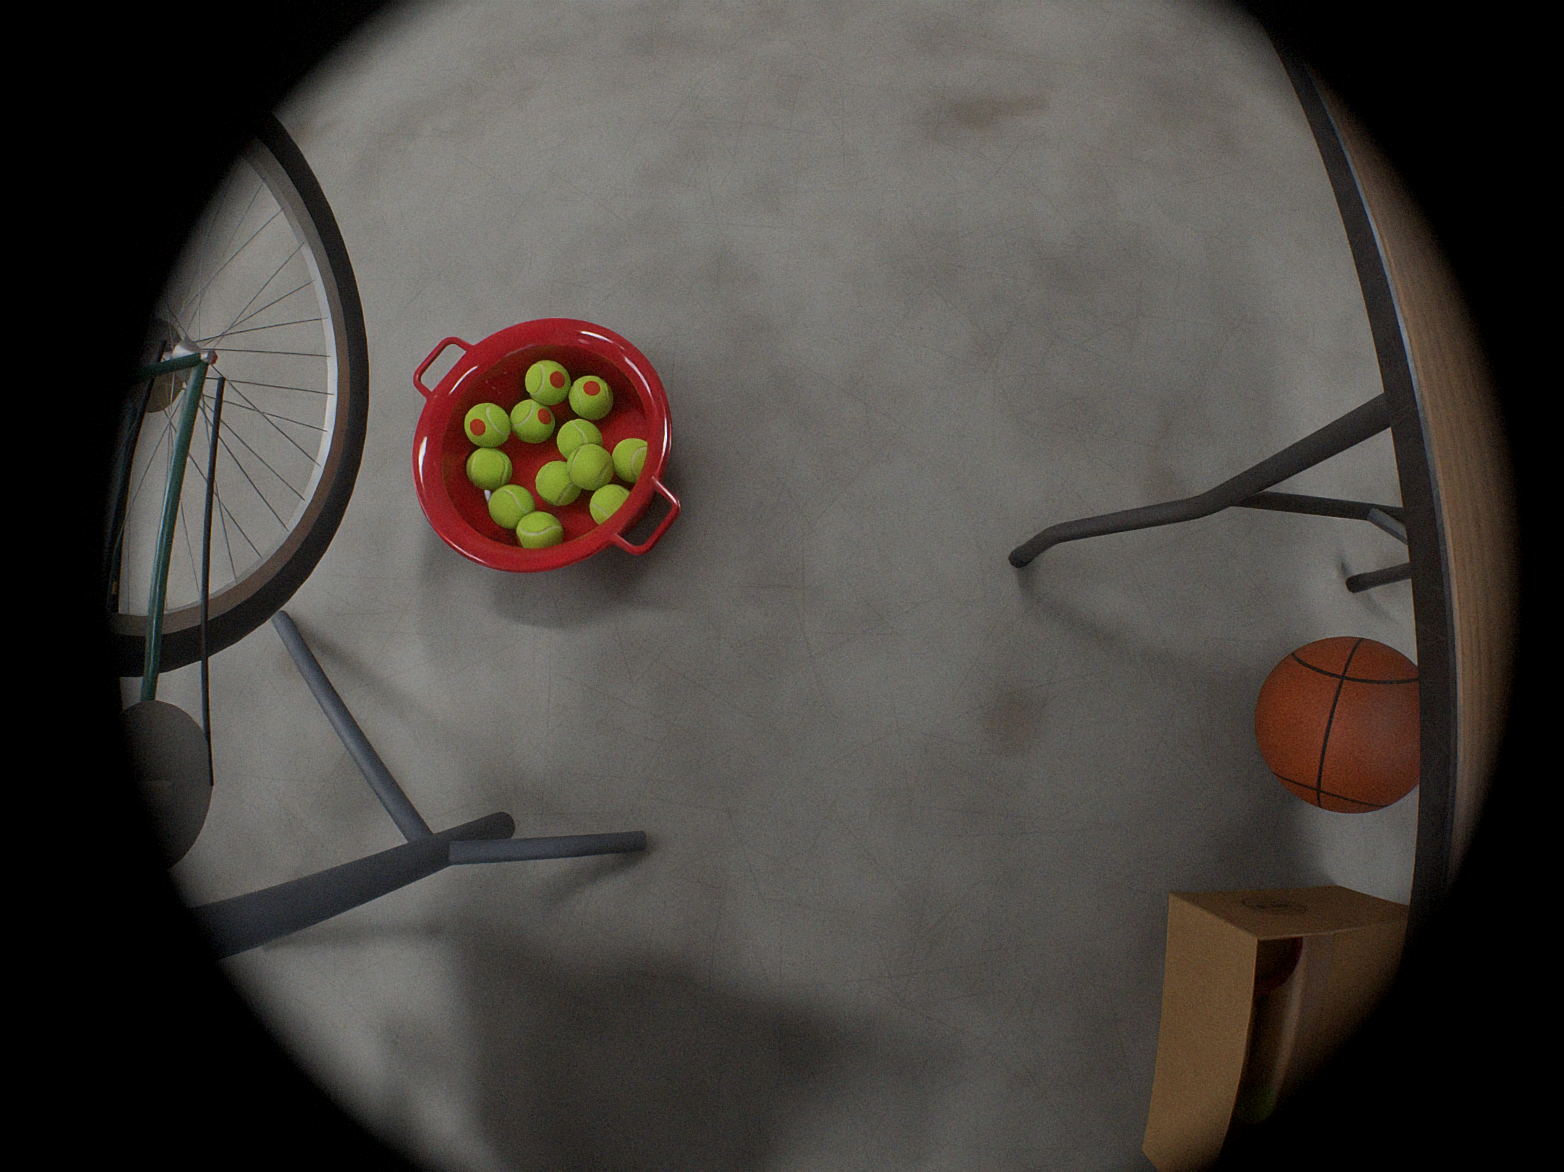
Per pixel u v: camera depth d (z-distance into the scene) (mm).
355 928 823
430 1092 777
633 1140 770
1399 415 193
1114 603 915
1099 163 1072
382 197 1068
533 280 1024
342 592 921
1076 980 813
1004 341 998
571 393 917
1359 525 938
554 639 907
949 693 891
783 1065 793
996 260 1028
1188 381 985
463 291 1022
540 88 1115
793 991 813
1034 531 936
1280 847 843
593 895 838
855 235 1037
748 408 976
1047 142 1081
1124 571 924
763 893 839
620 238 1039
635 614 914
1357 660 703
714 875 844
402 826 670
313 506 758
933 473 954
